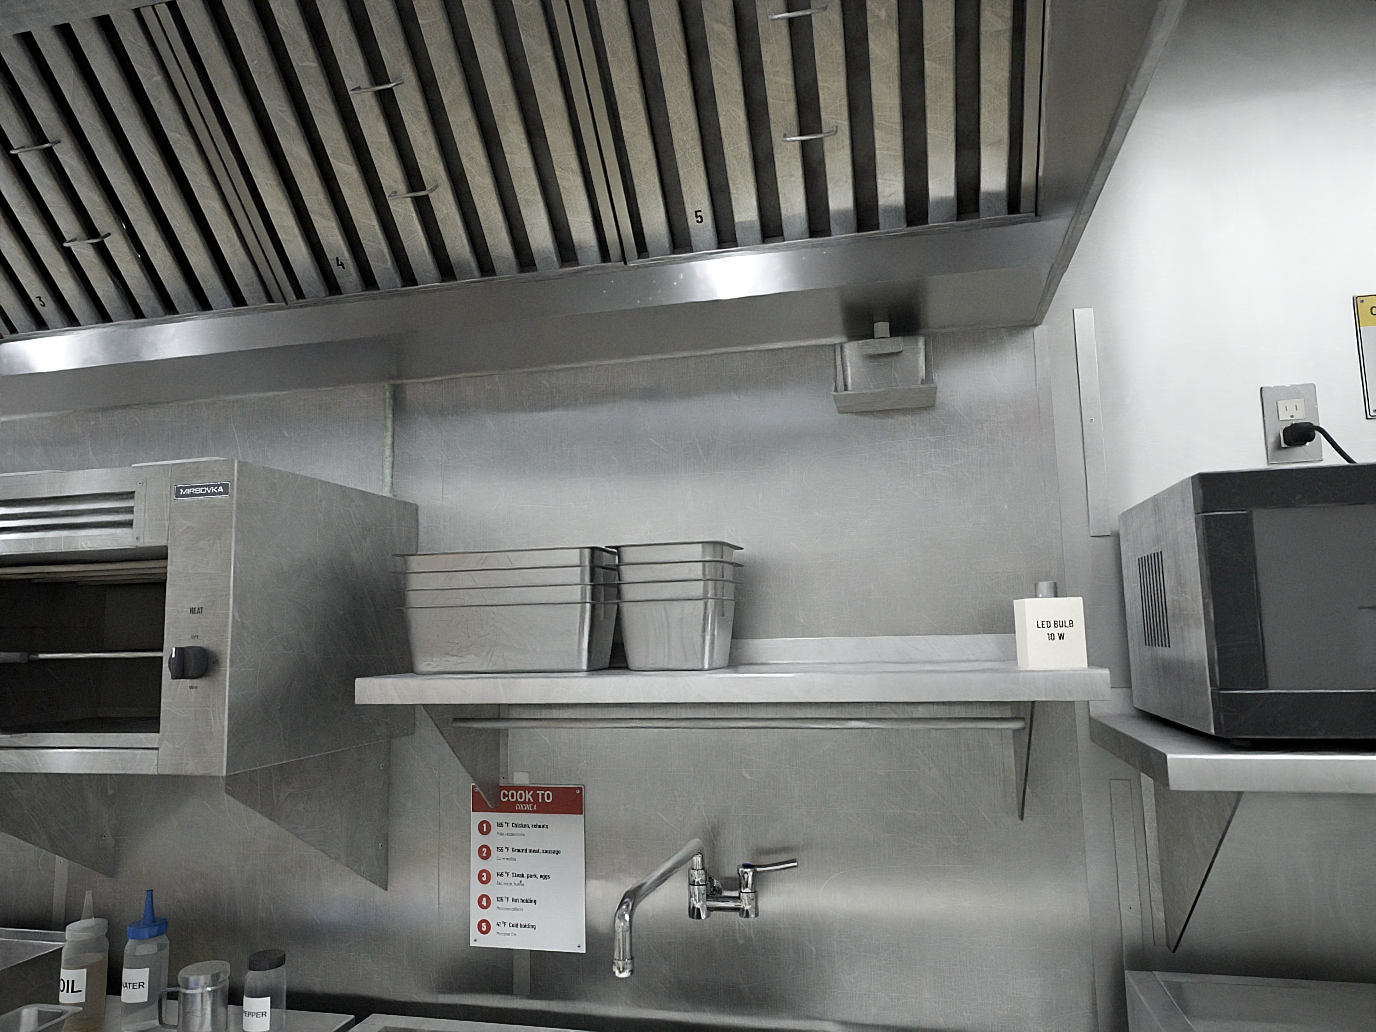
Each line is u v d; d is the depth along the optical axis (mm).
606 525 1546
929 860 1367
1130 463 1366
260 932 1609
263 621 1224
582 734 1514
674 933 1442
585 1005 1462
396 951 1546
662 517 1524
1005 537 1394
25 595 1573
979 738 1370
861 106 1270
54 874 1721
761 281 1308
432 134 1361
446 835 1549
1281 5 1390
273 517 1254
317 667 1330
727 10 1202
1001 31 1168
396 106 1369
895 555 1429
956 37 1203
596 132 1326
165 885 1664
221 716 1151
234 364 1568
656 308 1352
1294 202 1355
